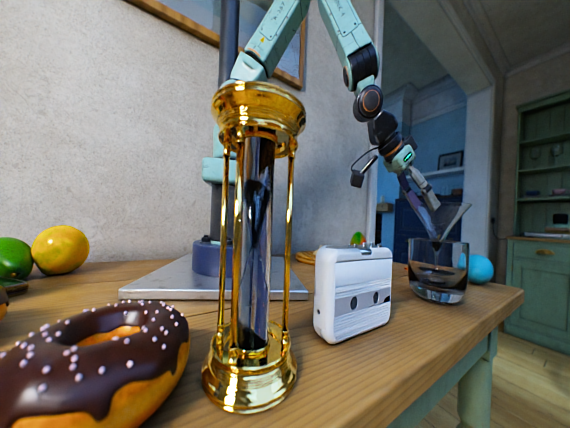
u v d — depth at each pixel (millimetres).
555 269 1883
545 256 1936
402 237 3187
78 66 458
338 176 933
